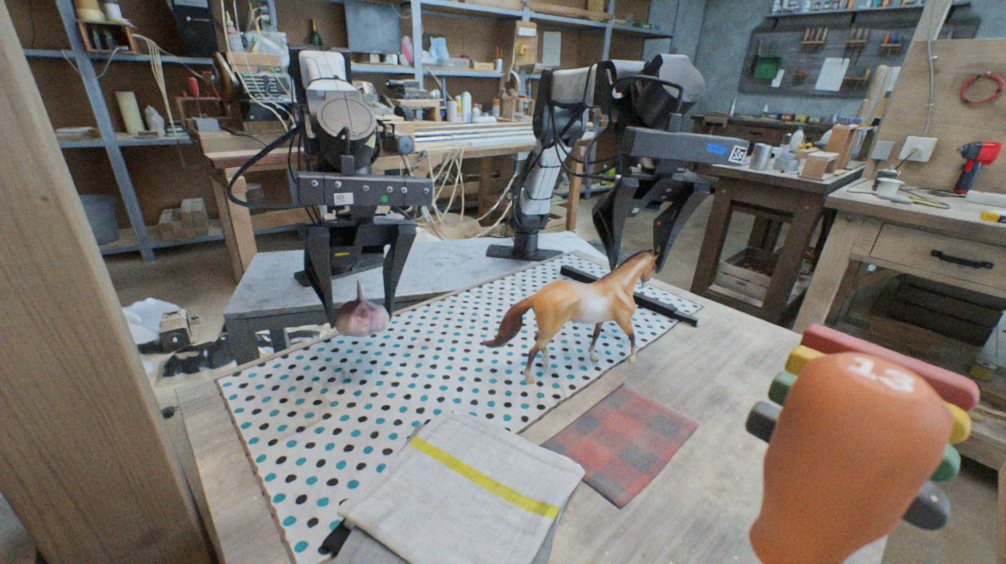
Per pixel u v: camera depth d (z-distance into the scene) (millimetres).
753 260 2470
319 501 373
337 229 467
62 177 241
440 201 3818
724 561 340
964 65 1528
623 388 526
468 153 2677
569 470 389
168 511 332
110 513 305
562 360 575
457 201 3956
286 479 391
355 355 566
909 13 3903
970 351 1813
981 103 1511
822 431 146
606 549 345
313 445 428
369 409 476
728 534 361
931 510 183
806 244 1875
